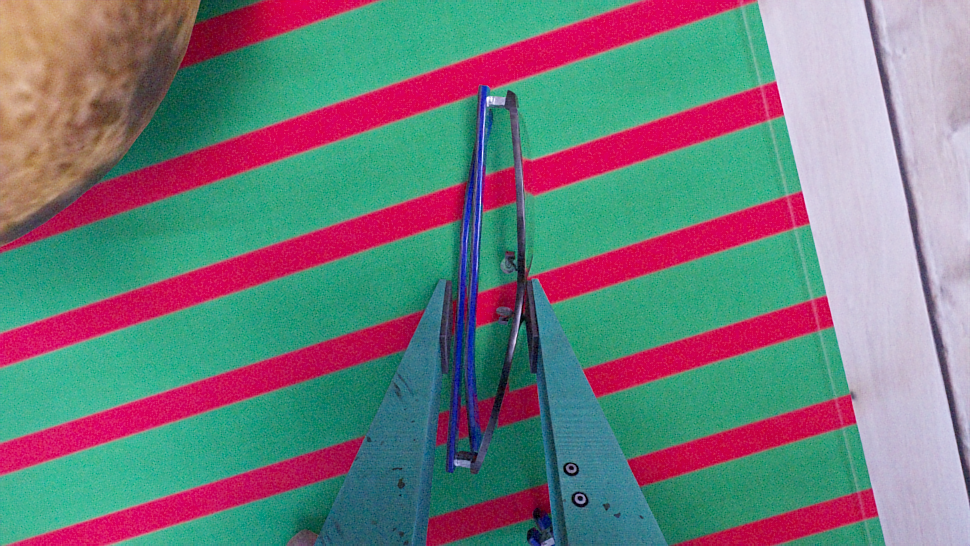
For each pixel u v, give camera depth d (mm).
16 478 220
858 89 198
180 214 205
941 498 221
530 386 214
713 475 219
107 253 207
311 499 221
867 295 209
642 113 199
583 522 107
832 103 199
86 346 212
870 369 213
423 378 145
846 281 208
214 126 200
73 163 108
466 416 216
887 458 218
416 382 143
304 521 223
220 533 223
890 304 209
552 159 201
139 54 106
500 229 205
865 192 203
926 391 214
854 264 207
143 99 116
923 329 211
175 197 204
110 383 215
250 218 205
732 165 201
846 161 202
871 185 203
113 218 205
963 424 216
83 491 221
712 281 208
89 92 99
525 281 178
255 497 221
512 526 222
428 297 209
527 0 194
